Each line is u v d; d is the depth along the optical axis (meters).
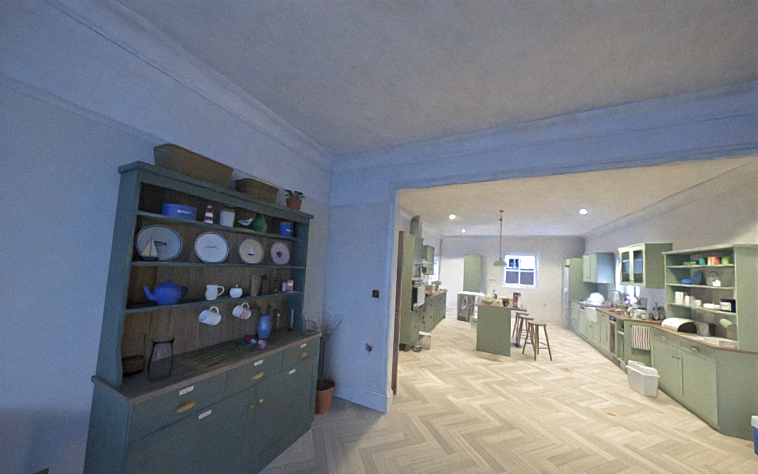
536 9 1.201
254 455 1.692
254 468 1.695
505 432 2.359
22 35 1.093
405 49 1.460
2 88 1.052
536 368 4.006
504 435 2.315
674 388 3.142
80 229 1.258
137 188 1.284
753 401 2.437
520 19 1.252
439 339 5.363
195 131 1.727
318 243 2.957
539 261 8.158
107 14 1.288
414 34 1.363
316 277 2.937
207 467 1.420
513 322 7.647
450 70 1.596
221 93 1.839
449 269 9.412
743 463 2.117
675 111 1.769
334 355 2.919
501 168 2.287
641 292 4.651
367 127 2.308
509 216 5.630
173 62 1.565
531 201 4.377
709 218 3.220
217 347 1.786
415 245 4.576
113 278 1.300
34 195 1.130
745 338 2.491
